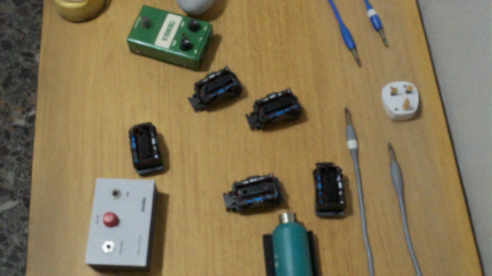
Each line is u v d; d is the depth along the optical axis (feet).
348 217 2.610
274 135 2.772
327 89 2.870
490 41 2.374
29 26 6.396
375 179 2.682
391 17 3.039
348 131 2.735
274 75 2.902
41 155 2.736
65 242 2.570
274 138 2.766
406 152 2.735
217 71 2.782
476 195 2.630
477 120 2.560
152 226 2.528
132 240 2.433
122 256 2.406
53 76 2.906
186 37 2.799
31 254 2.545
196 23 2.830
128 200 2.503
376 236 2.575
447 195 2.649
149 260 2.479
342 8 3.062
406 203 2.635
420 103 2.837
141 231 2.448
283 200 2.644
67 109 2.832
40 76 2.907
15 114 5.965
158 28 2.876
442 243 2.561
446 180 2.678
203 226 2.597
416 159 2.720
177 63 2.892
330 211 2.622
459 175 2.810
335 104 2.837
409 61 2.932
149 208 2.488
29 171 5.715
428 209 2.623
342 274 2.509
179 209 2.629
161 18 2.900
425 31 3.119
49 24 3.031
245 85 2.880
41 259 2.540
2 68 6.184
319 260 2.534
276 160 2.721
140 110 2.828
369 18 3.014
